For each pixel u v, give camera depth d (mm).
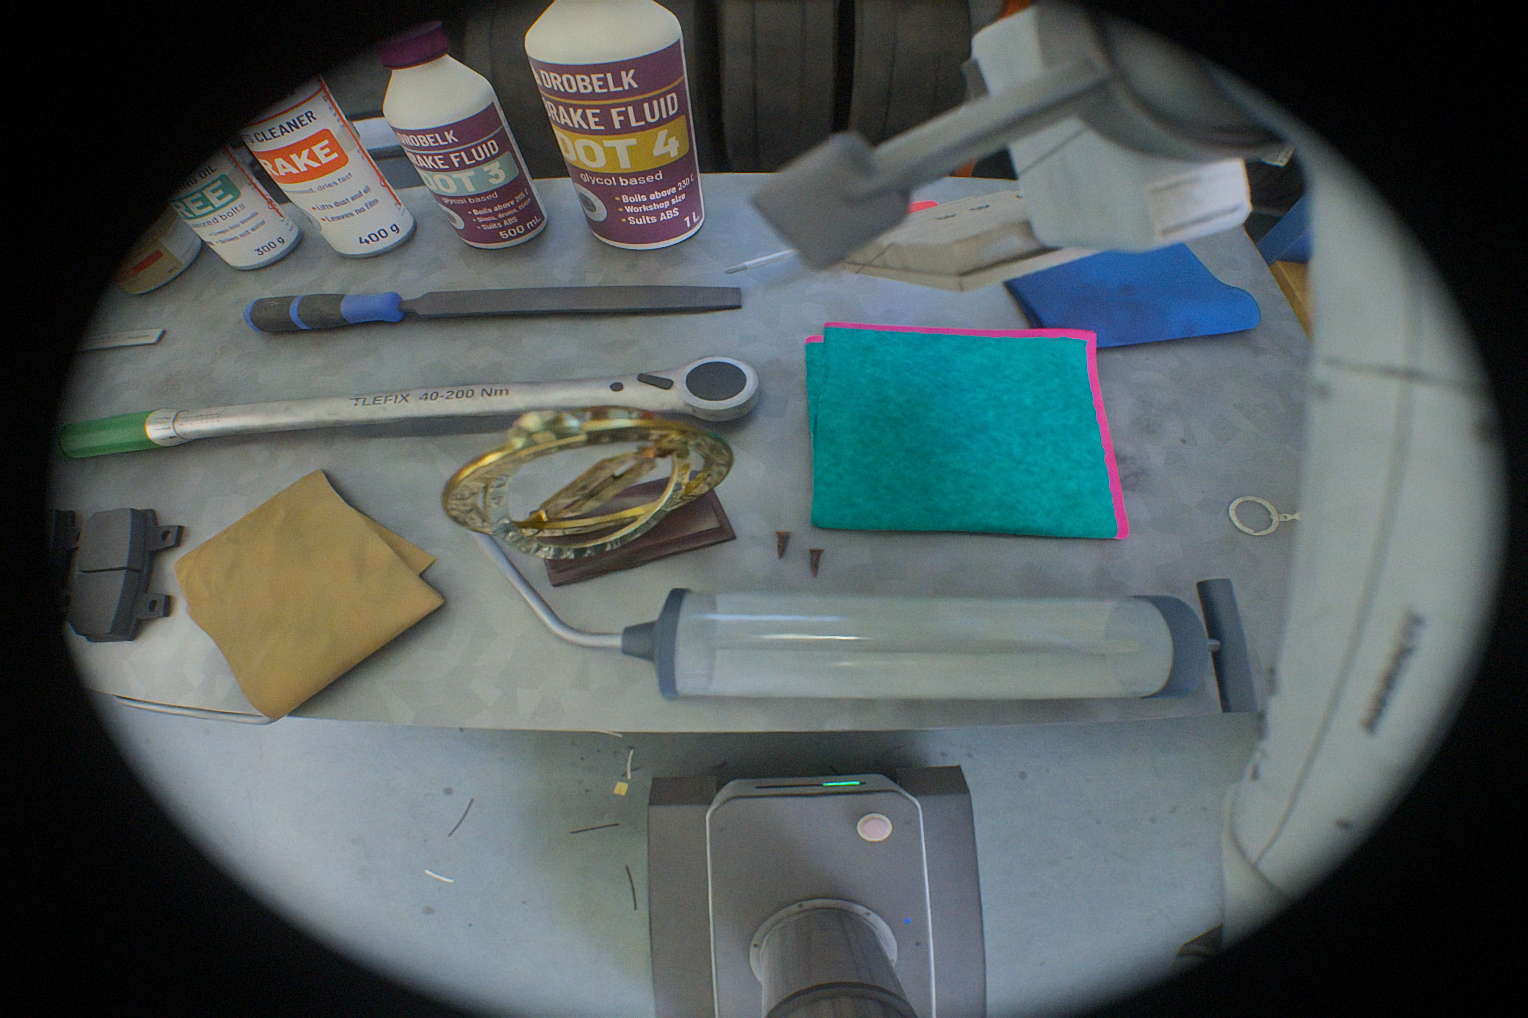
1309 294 470
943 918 861
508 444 207
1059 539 331
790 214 117
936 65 1145
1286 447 358
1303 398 375
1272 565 325
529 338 386
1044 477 338
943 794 944
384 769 1063
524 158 1371
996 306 401
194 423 328
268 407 330
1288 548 330
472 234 404
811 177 110
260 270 418
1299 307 468
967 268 191
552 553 269
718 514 329
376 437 355
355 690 293
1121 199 138
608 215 386
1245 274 423
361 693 292
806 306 399
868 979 562
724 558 325
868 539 330
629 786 1063
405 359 379
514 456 210
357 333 389
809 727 290
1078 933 951
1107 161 133
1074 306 379
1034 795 1059
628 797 1055
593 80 281
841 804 843
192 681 291
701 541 322
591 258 417
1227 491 345
